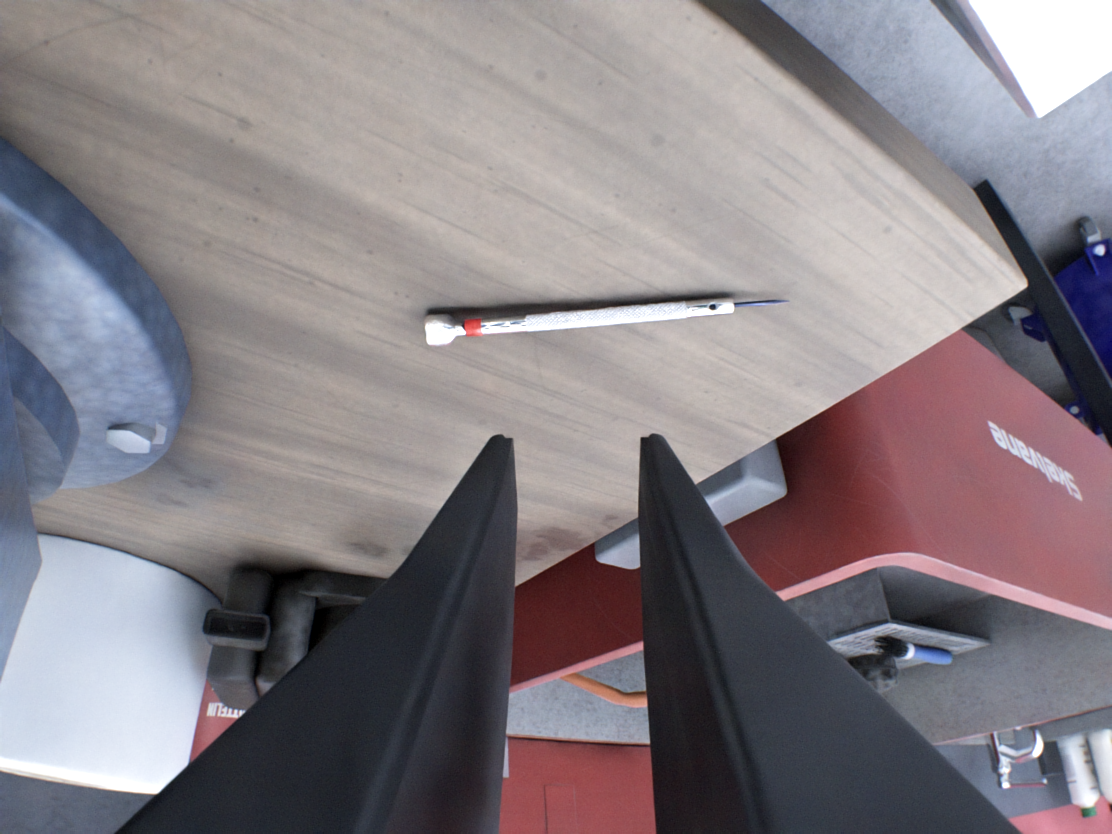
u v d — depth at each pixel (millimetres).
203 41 106
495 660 69
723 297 161
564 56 111
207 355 179
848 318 169
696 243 148
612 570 410
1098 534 440
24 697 249
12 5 95
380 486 246
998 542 317
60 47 104
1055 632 876
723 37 108
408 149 127
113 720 271
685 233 145
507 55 111
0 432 131
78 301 137
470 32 107
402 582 55
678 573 56
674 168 131
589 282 158
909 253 150
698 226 144
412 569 57
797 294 162
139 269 149
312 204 137
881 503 273
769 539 311
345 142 125
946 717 973
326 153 127
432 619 51
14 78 107
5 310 132
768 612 51
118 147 123
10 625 190
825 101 119
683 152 128
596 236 146
